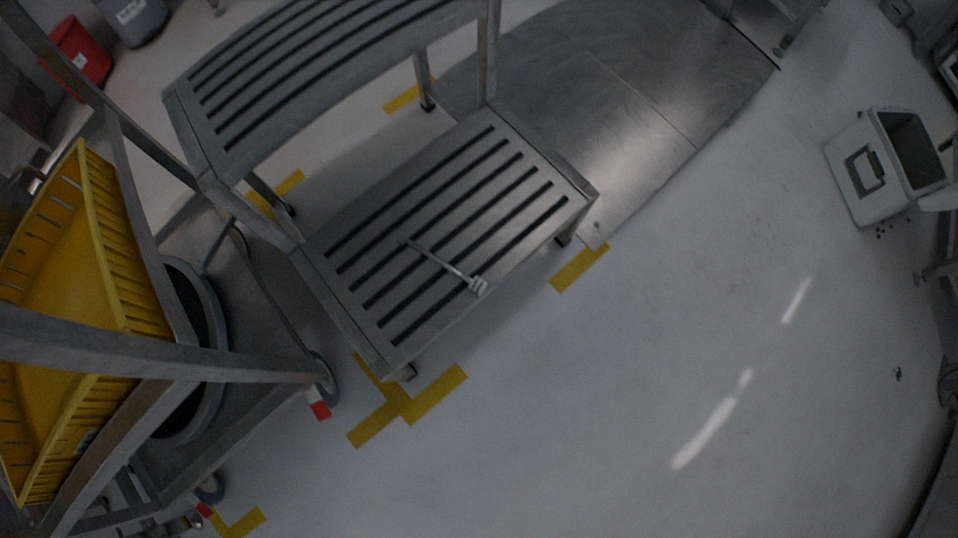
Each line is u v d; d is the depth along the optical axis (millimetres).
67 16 725
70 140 364
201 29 1090
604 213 879
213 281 665
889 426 731
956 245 686
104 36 1055
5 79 595
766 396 779
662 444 758
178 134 403
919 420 723
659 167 892
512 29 1000
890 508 650
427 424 772
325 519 713
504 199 637
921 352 786
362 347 576
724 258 866
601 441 763
